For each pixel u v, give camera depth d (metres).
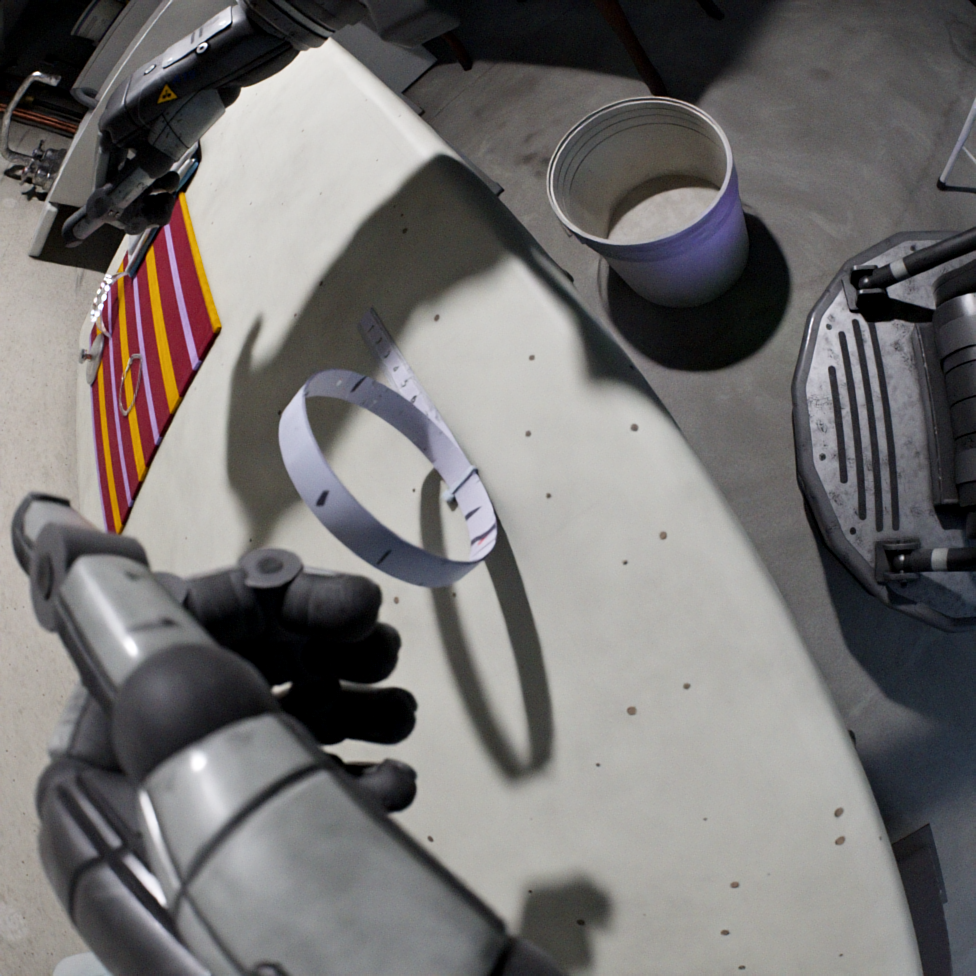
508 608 0.198
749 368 0.820
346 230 0.271
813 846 0.124
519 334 0.204
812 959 0.110
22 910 0.220
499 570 0.201
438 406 0.223
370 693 0.116
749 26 0.779
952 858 0.480
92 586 0.056
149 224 0.232
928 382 0.436
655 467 0.172
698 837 0.148
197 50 0.152
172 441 0.370
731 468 0.831
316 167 0.300
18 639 0.408
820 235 0.742
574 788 0.176
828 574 0.725
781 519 0.778
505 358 0.207
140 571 0.065
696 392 0.871
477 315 0.216
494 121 1.164
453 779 0.205
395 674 0.226
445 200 0.232
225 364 0.330
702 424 0.863
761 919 0.127
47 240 0.695
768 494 0.793
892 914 0.100
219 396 0.330
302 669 0.112
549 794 0.181
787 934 0.120
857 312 0.516
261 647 0.106
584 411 0.187
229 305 0.338
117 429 0.452
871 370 0.507
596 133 0.746
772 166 0.787
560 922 0.170
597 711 0.175
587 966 0.160
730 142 0.832
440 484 0.219
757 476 0.805
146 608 0.058
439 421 0.221
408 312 0.238
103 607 0.054
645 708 0.166
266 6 0.145
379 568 0.146
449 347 0.222
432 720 0.213
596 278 0.988
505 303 0.209
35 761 0.348
